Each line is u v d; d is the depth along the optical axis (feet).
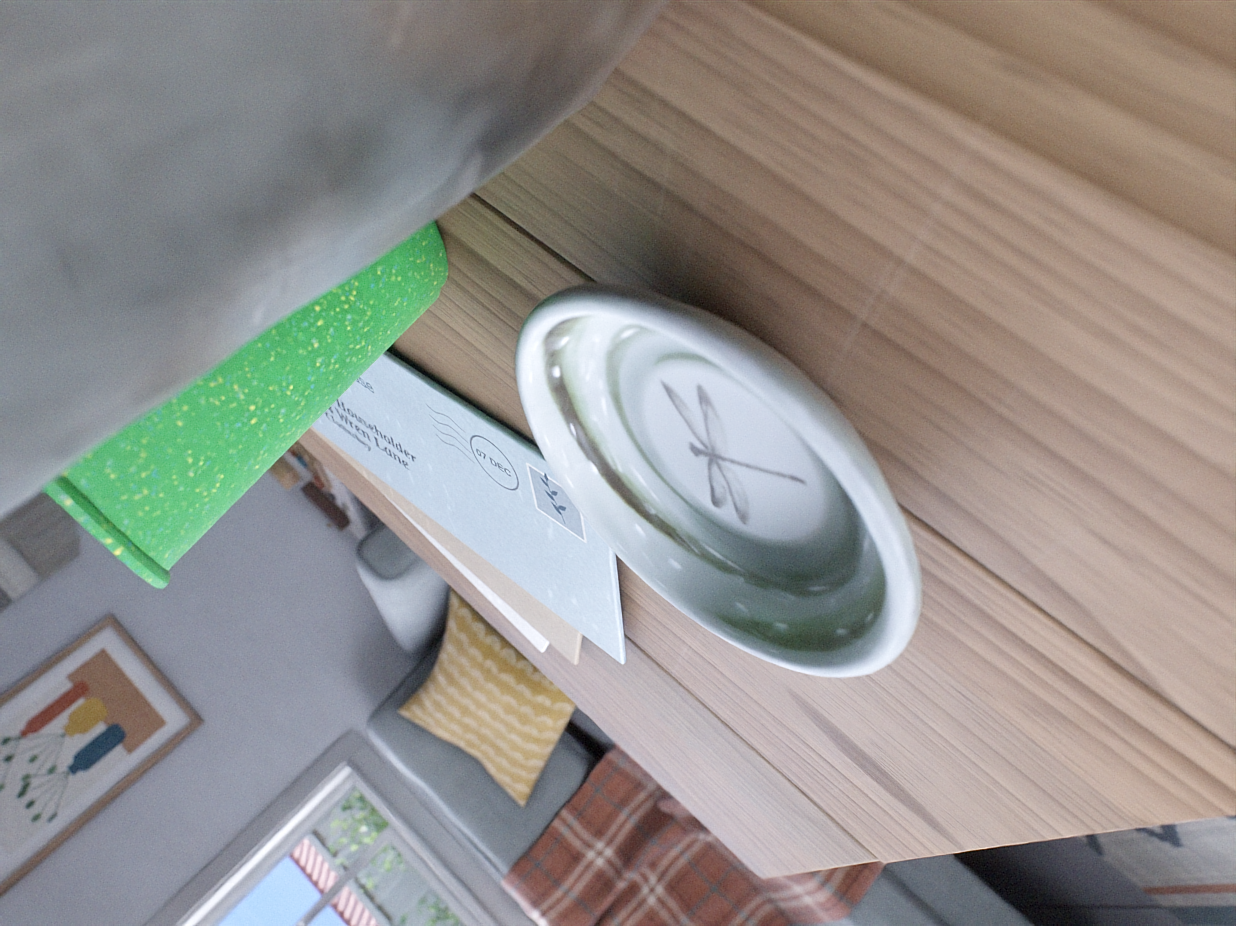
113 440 0.493
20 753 7.959
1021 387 0.366
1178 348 0.305
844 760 0.801
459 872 7.724
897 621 0.424
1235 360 0.294
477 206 0.596
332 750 8.191
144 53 0.180
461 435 0.915
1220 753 0.430
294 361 0.578
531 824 7.015
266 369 0.561
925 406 0.415
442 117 0.259
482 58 0.252
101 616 8.736
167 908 7.397
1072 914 6.129
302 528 9.441
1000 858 6.365
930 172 0.328
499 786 7.128
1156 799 0.494
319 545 9.350
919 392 0.411
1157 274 0.293
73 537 9.115
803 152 0.365
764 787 1.051
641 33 0.357
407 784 8.121
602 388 0.570
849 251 0.383
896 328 0.394
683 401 0.521
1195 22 0.240
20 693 8.240
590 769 7.145
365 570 6.314
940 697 0.593
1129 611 0.409
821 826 0.991
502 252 0.615
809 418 0.368
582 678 1.372
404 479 1.186
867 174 0.349
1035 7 0.265
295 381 0.586
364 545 6.338
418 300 0.671
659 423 0.562
